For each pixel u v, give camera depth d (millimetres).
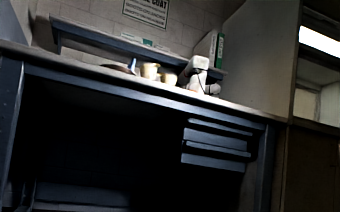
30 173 1317
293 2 1191
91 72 785
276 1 1305
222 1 1867
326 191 1164
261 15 1404
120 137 1539
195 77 1157
